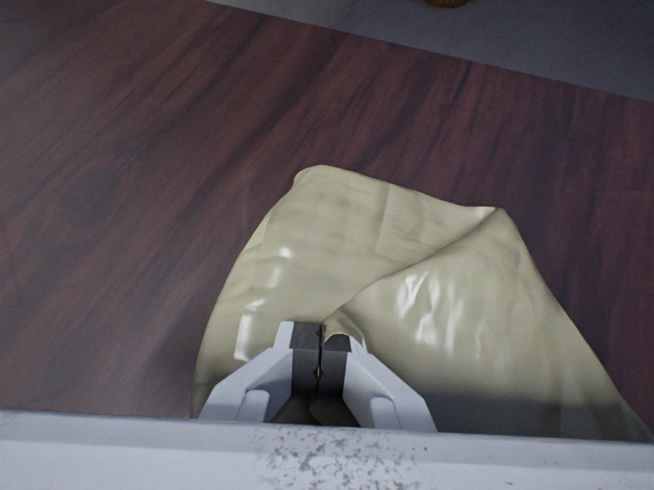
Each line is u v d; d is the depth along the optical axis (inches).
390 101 7.54
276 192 6.55
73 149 7.56
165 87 8.39
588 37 58.18
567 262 5.43
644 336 4.81
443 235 5.58
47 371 5.21
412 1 67.66
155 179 6.95
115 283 5.86
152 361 5.16
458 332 3.68
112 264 6.05
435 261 4.04
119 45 9.46
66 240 6.38
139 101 8.20
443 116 7.19
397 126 7.15
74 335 5.46
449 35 61.36
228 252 5.99
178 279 5.80
